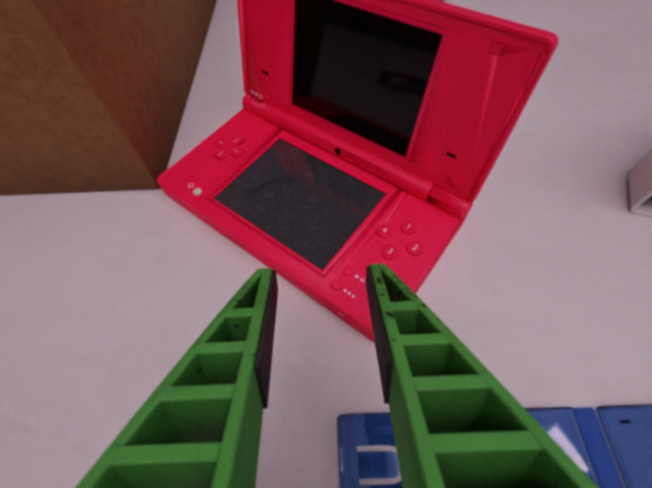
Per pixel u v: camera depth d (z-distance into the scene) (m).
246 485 0.062
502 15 0.261
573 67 0.226
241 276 0.166
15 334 0.159
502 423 0.063
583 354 0.138
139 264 0.173
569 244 0.163
